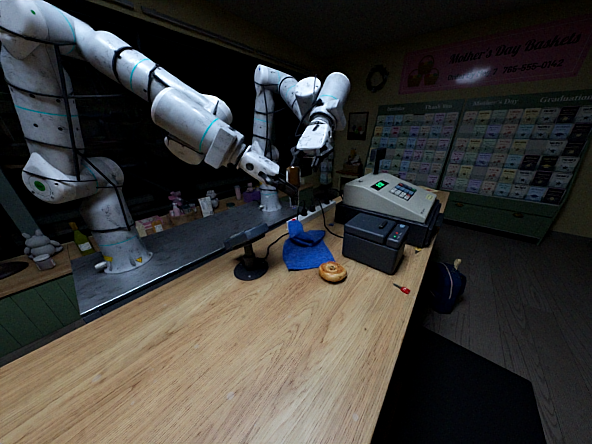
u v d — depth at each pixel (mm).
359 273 655
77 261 814
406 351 1291
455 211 2881
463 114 2740
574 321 1490
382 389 361
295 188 553
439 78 2830
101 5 1536
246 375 383
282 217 1222
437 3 2119
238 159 551
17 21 394
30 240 1425
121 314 511
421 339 1354
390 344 437
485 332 1411
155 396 353
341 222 994
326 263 666
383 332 463
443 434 931
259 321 491
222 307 531
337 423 320
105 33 478
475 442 906
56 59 469
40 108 478
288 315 507
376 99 3432
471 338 1371
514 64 2371
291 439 303
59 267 1411
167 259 825
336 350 426
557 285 1836
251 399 348
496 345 1325
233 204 2408
